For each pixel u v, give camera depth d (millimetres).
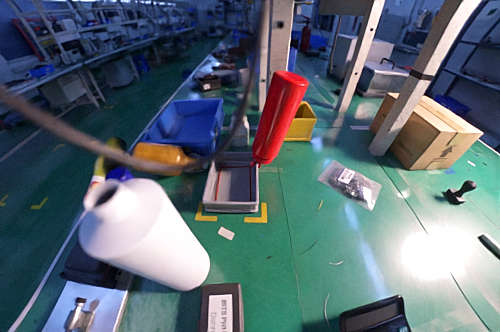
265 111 329
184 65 4704
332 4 663
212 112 686
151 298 256
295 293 260
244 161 478
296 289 264
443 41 261
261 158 406
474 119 1699
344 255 300
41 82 1709
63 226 1153
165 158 393
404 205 369
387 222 341
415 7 2282
